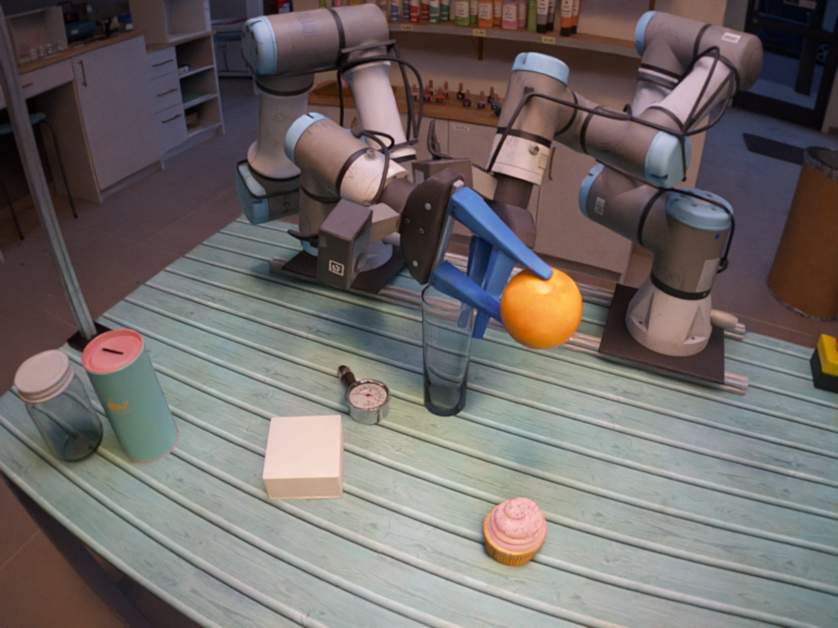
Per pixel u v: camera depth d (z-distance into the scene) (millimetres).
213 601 471
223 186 3132
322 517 559
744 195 3096
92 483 575
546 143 577
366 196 533
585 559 512
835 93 4398
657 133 537
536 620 461
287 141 575
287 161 729
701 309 699
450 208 488
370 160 539
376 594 487
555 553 520
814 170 1831
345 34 613
